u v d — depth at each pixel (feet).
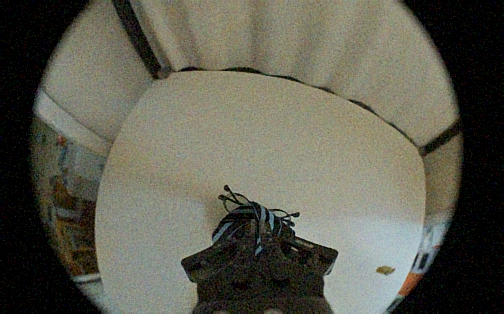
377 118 0.871
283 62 0.931
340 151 0.758
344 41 0.504
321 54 0.687
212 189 0.711
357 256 0.434
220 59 1.038
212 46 0.886
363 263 0.384
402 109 0.577
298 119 0.869
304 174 0.718
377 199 0.581
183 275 0.476
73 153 0.990
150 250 0.533
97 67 0.428
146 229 0.597
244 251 0.254
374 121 0.855
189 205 0.676
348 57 0.602
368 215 0.550
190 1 0.418
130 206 0.657
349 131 0.817
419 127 0.497
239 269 0.181
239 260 0.219
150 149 0.837
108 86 0.696
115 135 1.020
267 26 0.627
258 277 0.173
